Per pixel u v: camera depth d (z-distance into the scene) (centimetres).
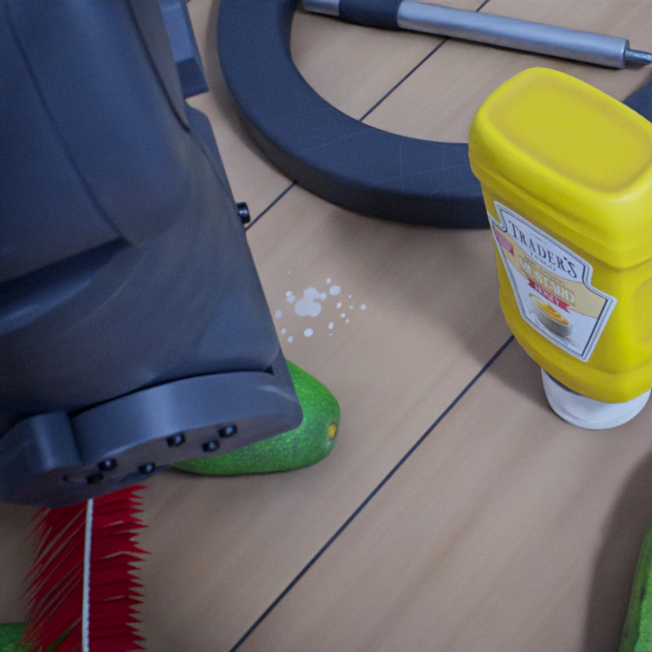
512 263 50.6
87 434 30.0
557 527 53.3
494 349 58.4
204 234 26.3
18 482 29.8
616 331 48.8
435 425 56.4
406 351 58.7
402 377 57.9
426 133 65.8
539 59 68.1
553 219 45.3
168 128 17.4
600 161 44.9
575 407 54.7
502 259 51.2
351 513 54.4
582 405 54.4
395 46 69.4
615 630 50.7
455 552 53.0
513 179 45.7
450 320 59.4
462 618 51.4
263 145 64.6
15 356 22.6
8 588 53.4
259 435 35.0
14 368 23.5
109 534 46.0
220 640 51.5
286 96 64.6
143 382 28.5
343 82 68.2
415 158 61.7
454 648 50.7
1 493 30.9
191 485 55.6
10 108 15.9
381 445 56.1
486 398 57.0
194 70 30.1
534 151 45.4
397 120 66.5
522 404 56.7
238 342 30.4
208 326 29.2
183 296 26.3
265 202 64.1
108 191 17.3
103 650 42.9
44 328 21.6
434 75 68.0
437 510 54.2
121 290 22.7
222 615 52.1
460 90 67.3
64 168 16.5
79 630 44.2
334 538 53.8
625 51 66.4
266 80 65.3
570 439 55.6
